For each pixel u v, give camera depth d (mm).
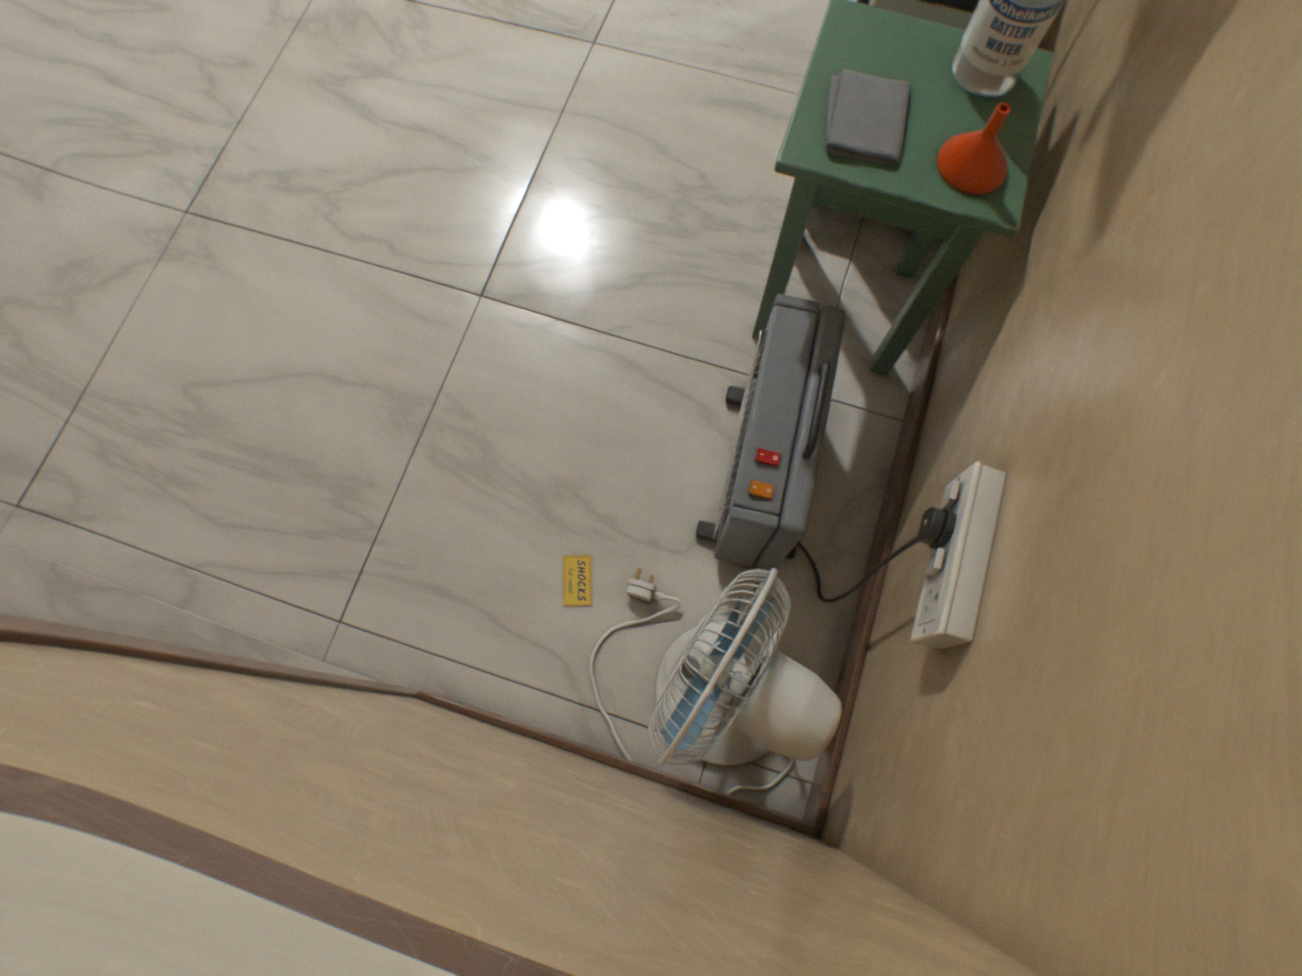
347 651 1207
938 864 648
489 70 1524
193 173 1460
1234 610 389
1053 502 650
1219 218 520
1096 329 665
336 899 192
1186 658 414
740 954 276
